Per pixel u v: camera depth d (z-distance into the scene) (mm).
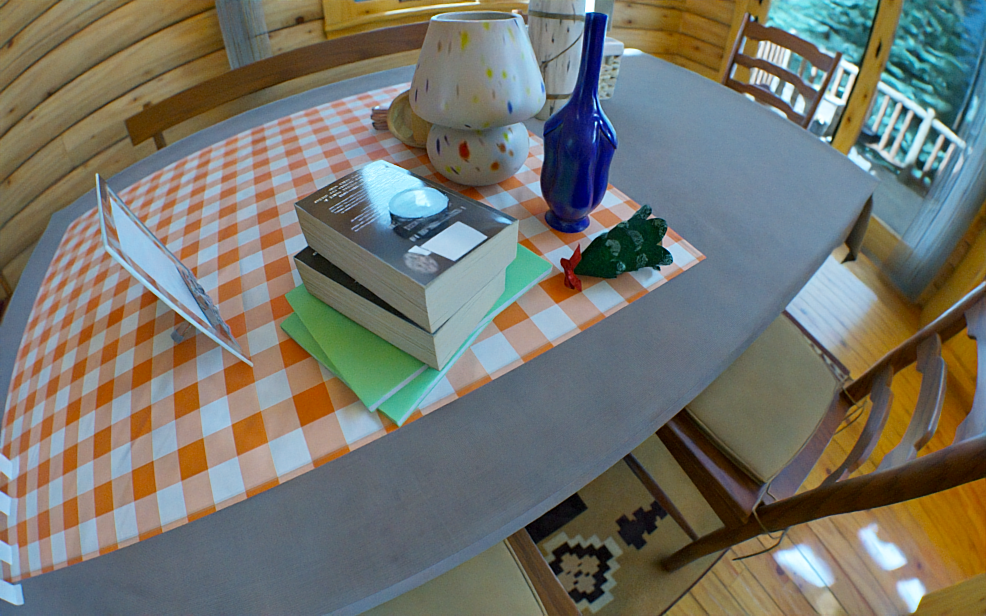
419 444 285
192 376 309
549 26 560
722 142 699
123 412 270
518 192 517
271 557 213
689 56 2287
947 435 892
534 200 505
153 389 294
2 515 130
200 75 1062
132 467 236
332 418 295
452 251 264
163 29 852
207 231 466
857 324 1345
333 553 221
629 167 583
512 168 488
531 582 429
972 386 853
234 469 255
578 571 803
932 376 333
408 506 251
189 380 306
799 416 541
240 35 987
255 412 292
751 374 602
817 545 763
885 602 553
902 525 715
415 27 1172
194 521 220
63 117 727
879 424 394
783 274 418
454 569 410
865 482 278
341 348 320
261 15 1055
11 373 263
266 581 199
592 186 406
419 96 409
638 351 346
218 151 658
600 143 370
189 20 894
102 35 665
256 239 450
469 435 292
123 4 660
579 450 278
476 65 369
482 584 399
